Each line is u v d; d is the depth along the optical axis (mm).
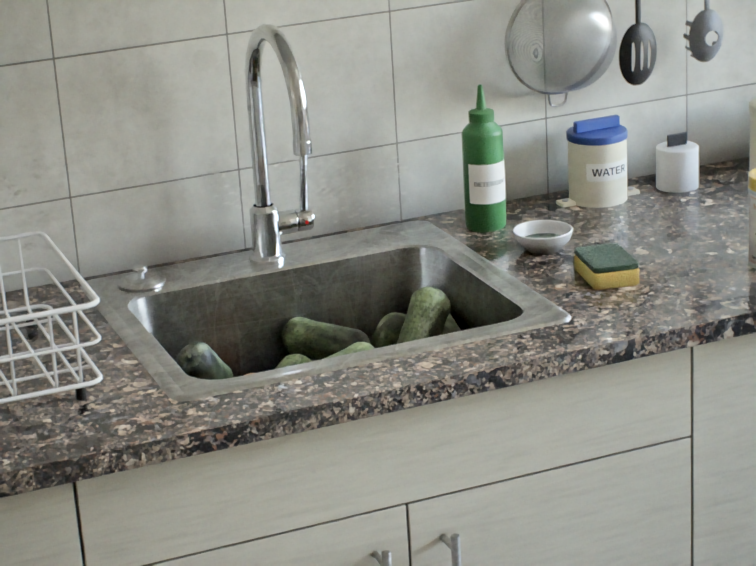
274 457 2266
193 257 2761
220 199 2750
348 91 2777
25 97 2596
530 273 2610
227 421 2192
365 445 2309
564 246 2710
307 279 2703
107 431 2185
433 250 2736
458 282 2674
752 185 2541
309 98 2757
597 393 2418
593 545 2487
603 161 2846
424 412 2327
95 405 2260
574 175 2875
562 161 2951
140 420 2210
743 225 2752
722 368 2482
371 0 2748
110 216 2694
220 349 2677
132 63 2639
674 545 2539
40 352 2227
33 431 2197
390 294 2758
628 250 2677
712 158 3056
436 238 2769
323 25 2731
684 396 2472
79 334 2488
